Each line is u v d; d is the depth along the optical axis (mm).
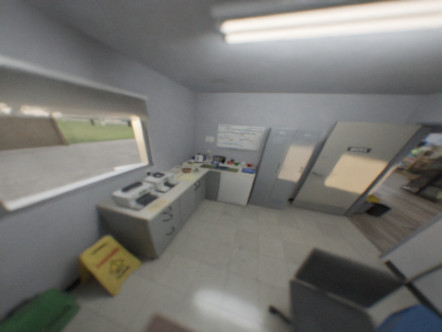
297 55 888
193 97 2164
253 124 2175
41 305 800
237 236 1734
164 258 1394
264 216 2159
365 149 1731
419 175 4706
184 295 1108
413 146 1625
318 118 1897
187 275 1254
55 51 713
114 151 5605
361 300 797
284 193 2135
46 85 687
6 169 3221
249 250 1550
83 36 799
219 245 1587
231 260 1421
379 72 1050
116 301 1044
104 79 953
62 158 4286
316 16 502
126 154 5270
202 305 1055
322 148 1879
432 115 1418
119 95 1043
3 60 553
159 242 1265
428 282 1153
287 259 1474
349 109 1759
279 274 1317
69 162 3974
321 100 1792
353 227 2046
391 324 953
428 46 715
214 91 2026
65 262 1002
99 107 931
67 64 766
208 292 1138
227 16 564
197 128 2476
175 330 544
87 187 1040
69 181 2853
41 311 797
